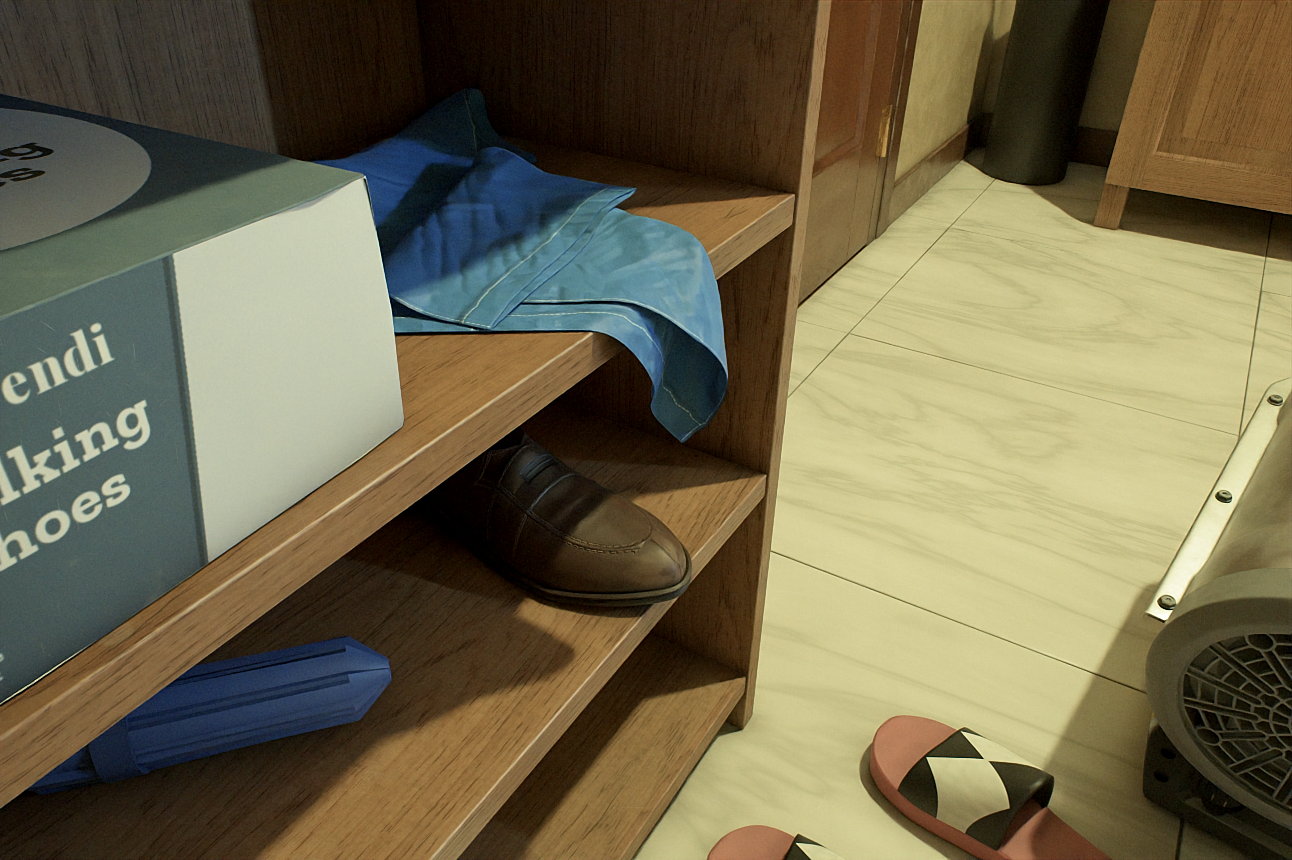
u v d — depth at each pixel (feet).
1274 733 2.318
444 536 2.270
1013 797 2.554
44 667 0.898
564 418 2.721
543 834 2.451
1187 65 6.128
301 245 1.029
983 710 3.130
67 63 1.734
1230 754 2.444
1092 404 4.790
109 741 1.592
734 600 2.791
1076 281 6.069
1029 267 6.248
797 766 2.934
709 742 2.778
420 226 1.758
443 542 2.251
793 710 3.118
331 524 1.127
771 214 2.012
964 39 7.253
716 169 2.173
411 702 1.845
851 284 5.978
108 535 0.916
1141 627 3.465
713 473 2.504
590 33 2.181
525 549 2.089
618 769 2.621
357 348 1.147
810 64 1.951
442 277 1.627
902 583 3.645
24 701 0.877
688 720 2.767
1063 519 3.995
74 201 1.002
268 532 1.088
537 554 2.078
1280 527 2.361
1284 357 5.243
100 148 1.160
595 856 2.401
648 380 2.573
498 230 1.826
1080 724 3.087
